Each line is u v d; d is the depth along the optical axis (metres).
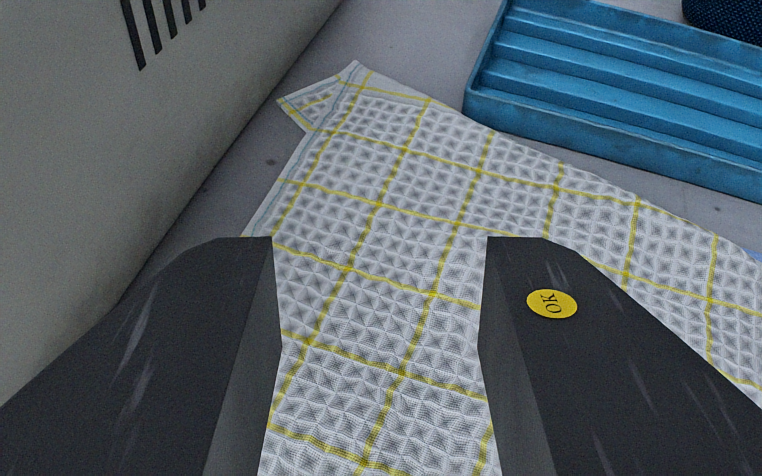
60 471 0.067
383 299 0.265
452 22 0.414
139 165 0.246
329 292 0.267
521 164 0.311
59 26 0.182
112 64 0.212
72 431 0.072
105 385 0.080
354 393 0.237
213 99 0.287
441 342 0.253
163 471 0.067
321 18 0.382
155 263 0.284
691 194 0.319
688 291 0.265
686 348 0.086
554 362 0.084
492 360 0.109
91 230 0.227
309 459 0.218
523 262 0.107
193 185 0.292
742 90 0.369
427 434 0.226
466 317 0.259
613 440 0.071
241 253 0.109
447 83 0.371
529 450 0.080
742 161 0.331
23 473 0.066
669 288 0.265
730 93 0.371
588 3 0.400
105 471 0.067
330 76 0.374
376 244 0.283
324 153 0.318
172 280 0.102
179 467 0.068
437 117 0.332
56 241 0.209
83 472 0.067
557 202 0.294
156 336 0.089
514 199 0.297
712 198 0.318
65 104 0.195
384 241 0.284
